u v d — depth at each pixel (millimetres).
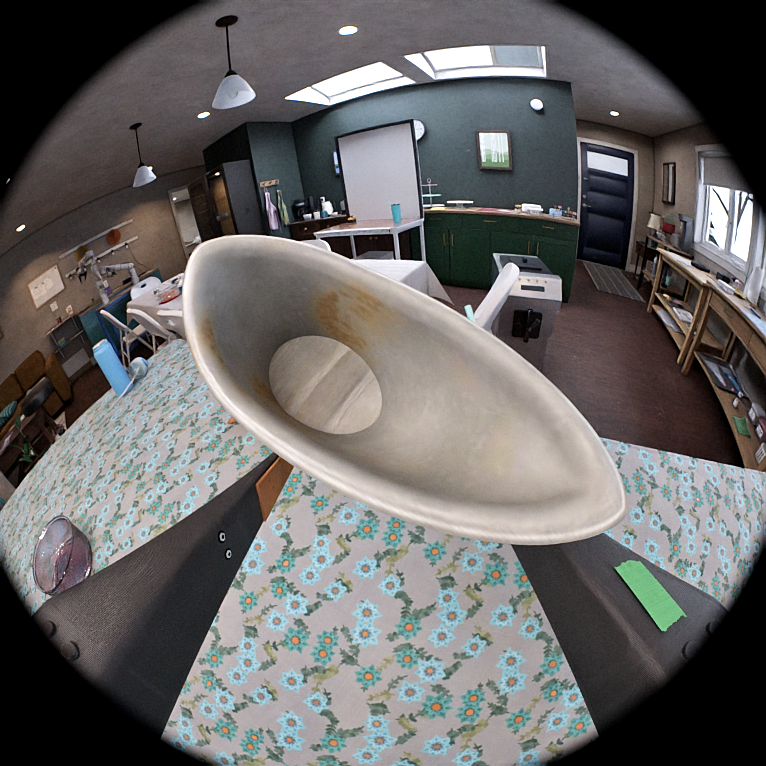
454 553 312
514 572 275
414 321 66
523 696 147
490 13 600
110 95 578
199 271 60
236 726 128
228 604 269
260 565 318
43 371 2131
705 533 197
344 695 181
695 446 988
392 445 71
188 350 881
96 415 646
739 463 739
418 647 224
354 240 3342
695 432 1056
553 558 53
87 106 504
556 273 2396
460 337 59
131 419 606
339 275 72
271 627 249
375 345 86
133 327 3357
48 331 2190
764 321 565
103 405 687
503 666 185
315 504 394
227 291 69
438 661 207
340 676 201
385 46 1178
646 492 298
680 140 1175
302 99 2171
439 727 138
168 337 1615
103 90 479
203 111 1623
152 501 401
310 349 99
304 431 68
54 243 1966
